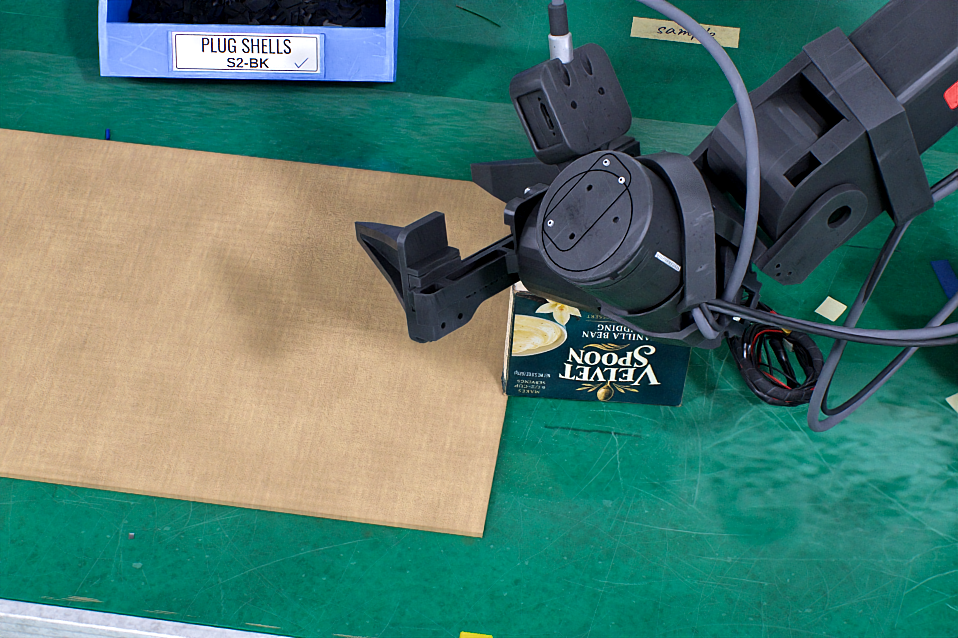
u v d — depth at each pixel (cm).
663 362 133.0
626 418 135.3
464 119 154.4
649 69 158.8
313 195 147.9
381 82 157.0
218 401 134.9
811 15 163.6
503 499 130.6
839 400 136.7
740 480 132.0
